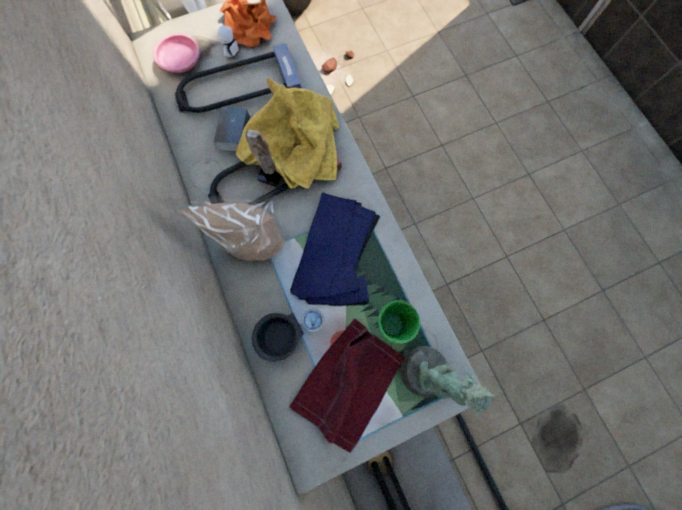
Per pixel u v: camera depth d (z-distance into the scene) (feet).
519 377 5.033
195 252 2.419
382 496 4.547
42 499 0.703
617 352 5.137
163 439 1.174
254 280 2.693
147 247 1.692
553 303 5.309
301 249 2.757
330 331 2.599
